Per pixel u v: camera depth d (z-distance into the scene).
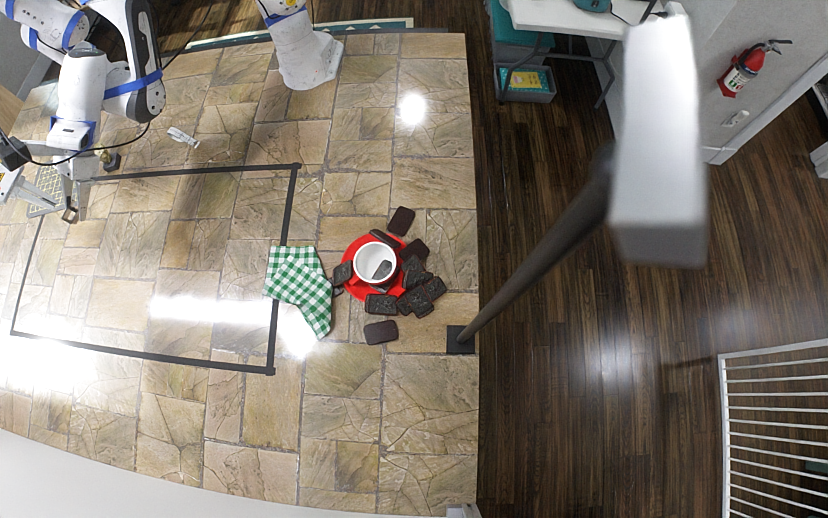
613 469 1.442
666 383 1.542
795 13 0.908
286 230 0.894
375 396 0.768
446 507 0.688
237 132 0.998
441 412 0.752
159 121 1.037
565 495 1.424
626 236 0.100
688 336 1.601
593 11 1.318
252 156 0.968
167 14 2.569
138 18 0.532
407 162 0.935
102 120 1.066
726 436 1.372
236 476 0.721
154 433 0.753
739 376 1.514
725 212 1.792
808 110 2.014
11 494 0.436
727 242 1.737
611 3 1.322
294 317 0.828
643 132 0.100
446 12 2.334
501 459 1.496
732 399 1.483
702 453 1.419
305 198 0.918
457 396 0.760
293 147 0.968
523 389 1.586
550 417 1.539
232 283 0.860
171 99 1.063
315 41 0.935
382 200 0.906
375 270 0.837
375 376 0.781
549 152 1.946
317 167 0.944
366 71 1.040
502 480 1.467
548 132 1.987
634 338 1.620
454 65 1.033
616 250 1.759
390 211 0.896
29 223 0.959
